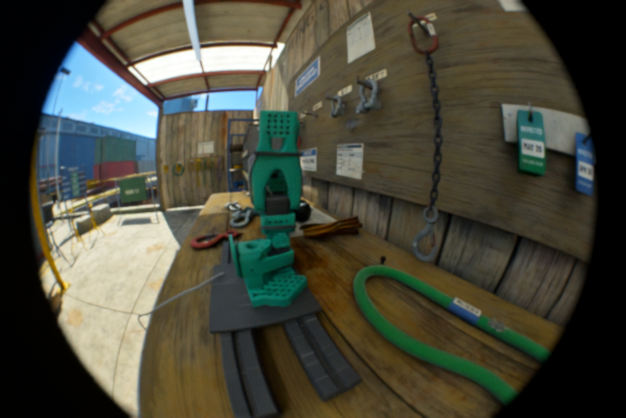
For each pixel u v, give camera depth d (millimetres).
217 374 91
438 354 95
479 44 105
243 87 3571
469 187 229
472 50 129
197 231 472
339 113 528
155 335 101
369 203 555
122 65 657
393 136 396
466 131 216
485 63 118
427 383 69
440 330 142
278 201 230
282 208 234
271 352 143
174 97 2691
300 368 123
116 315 392
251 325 145
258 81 3305
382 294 251
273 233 235
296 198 236
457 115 225
